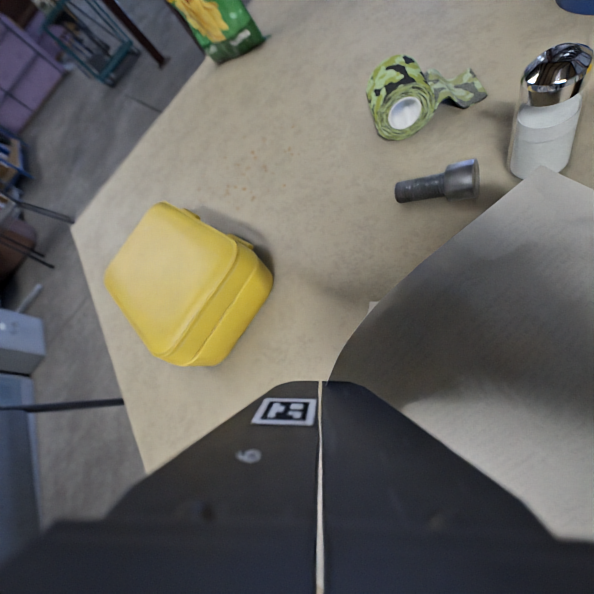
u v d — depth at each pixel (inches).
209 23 21.46
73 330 84.66
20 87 276.72
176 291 11.25
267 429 2.92
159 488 2.12
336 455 2.48
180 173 21.44
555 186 5.81
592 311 4.78
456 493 2.05
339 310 10.89
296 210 14.00
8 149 227.18
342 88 15.73
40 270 117.17
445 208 10.32
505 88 10.91
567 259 5.14
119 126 136.75
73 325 85.81
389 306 4.69
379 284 10.49
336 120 14.99
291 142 16.19
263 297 12.51
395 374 4.70
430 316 4.79
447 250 5.25
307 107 16.66
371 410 3.34
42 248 126.18
